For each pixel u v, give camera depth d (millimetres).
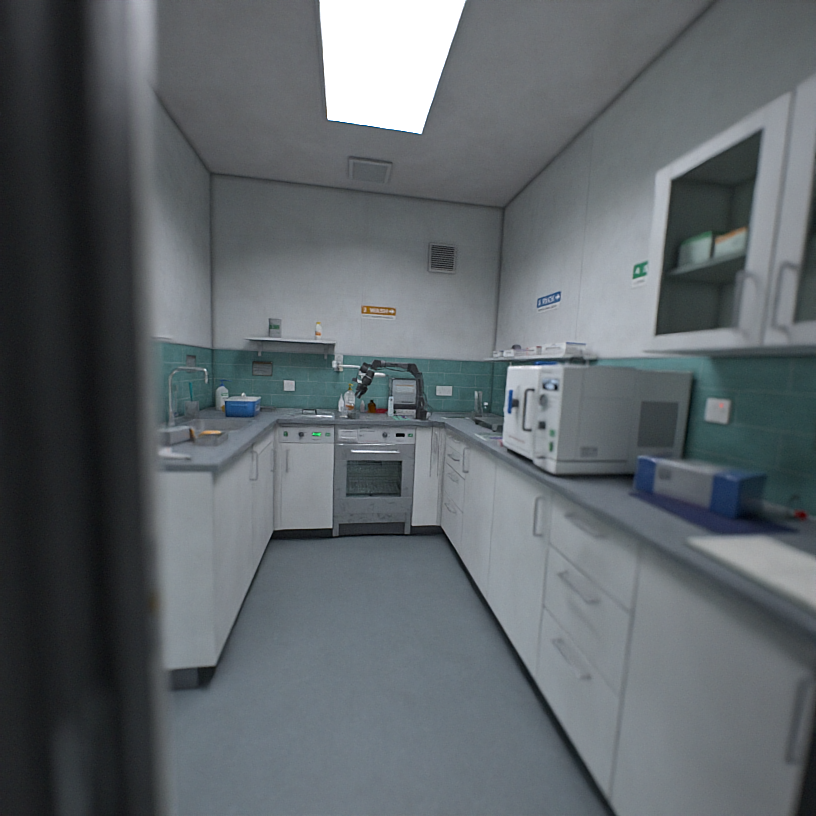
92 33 234
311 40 1675
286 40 1680
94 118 239
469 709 1443
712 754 766
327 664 1633
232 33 1654
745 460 1271
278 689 1495
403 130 2273
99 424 260
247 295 3052
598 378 1389
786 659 644
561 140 2318
